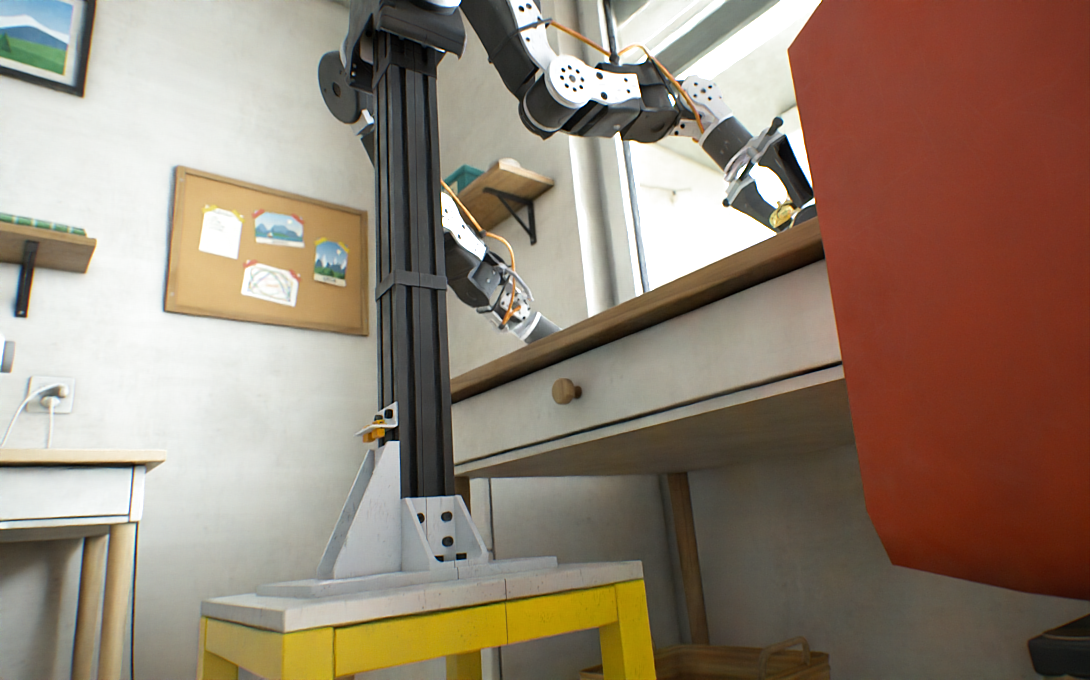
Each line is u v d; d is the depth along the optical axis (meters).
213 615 0.656
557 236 1.935
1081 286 0.303
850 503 1.192
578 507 1.347
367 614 0.473
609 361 0.784
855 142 0.403
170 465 1.786
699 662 1.173
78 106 1.891
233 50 2.246
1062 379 0.315
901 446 0.403
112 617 1.245
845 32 0.397
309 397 2.078
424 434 0.701
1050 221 0.310
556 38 2.057
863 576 1.159
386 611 0.481
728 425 0.786
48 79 1.841
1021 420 0.334
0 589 1.505
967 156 0.338
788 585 1.263
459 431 1.015
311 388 2.090
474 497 1.231
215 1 2.254
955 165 0.344
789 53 0.452
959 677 1.031
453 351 2.302
